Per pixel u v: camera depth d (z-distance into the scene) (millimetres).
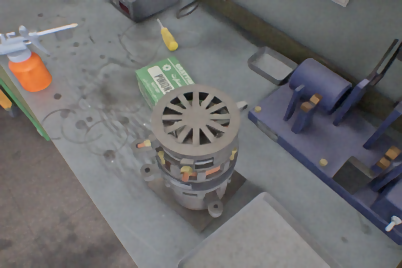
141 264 479
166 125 401
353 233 511
